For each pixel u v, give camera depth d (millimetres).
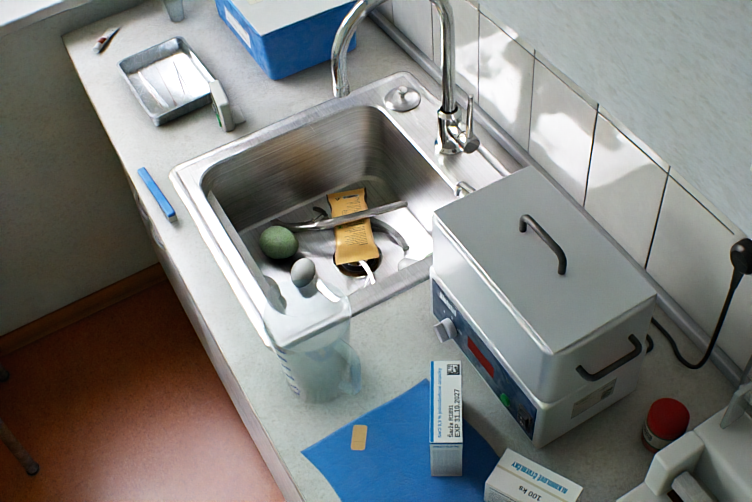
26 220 2135
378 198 1680
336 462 1133
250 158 1555
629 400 1162
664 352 1208
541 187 1121
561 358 962
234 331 1285
